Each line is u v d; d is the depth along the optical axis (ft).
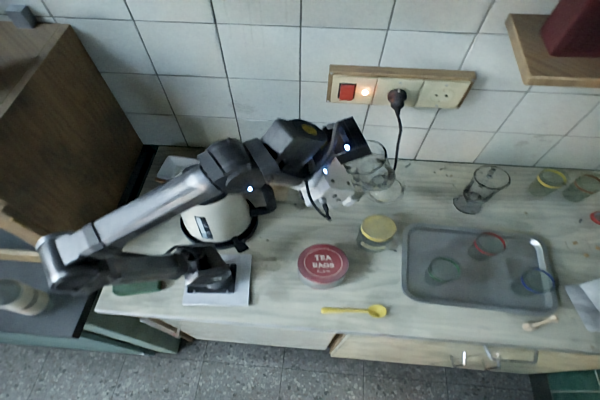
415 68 2.656
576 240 3.186
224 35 2.546
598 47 1.948
